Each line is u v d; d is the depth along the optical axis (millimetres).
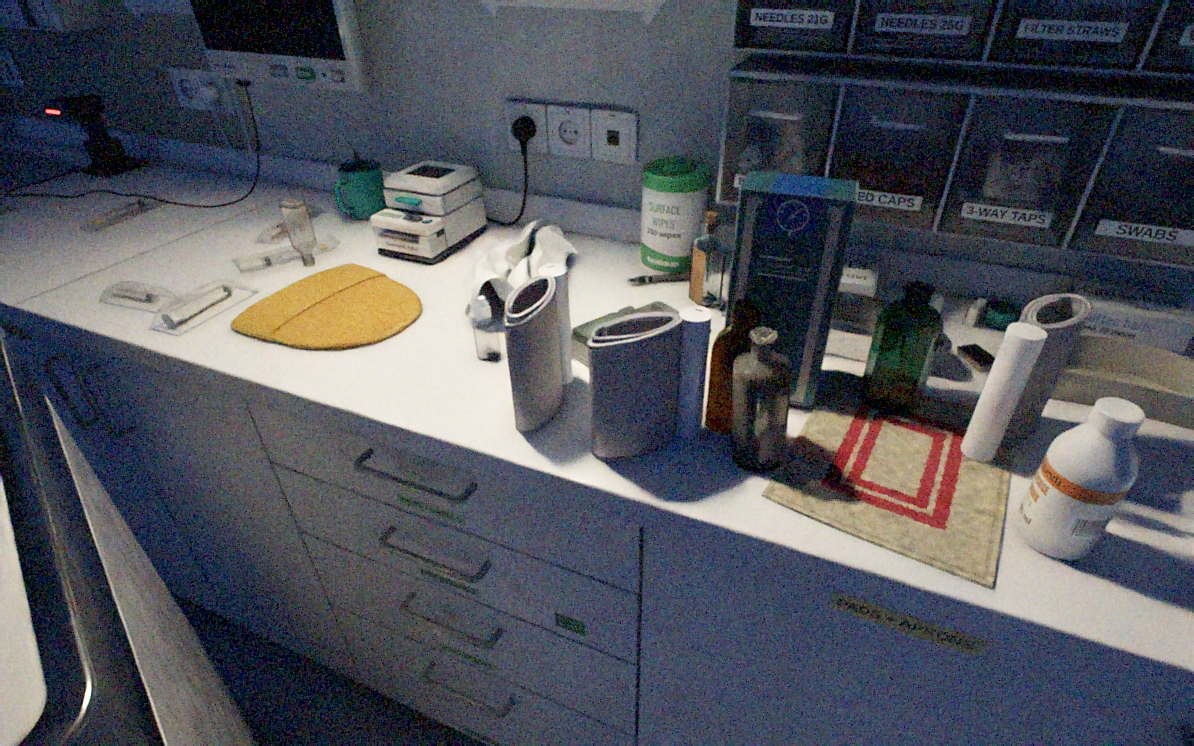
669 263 1044
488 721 1169
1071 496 551
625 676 894
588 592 821
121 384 1040
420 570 968
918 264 1002
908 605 583
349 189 1242
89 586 506
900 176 861
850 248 1030
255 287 1041
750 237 687
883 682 689
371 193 1252
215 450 1031
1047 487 569
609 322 641
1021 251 947
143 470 1192
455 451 733
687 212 998
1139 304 849
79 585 476
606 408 660
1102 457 531
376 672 1262
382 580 1038
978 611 555
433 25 1128
